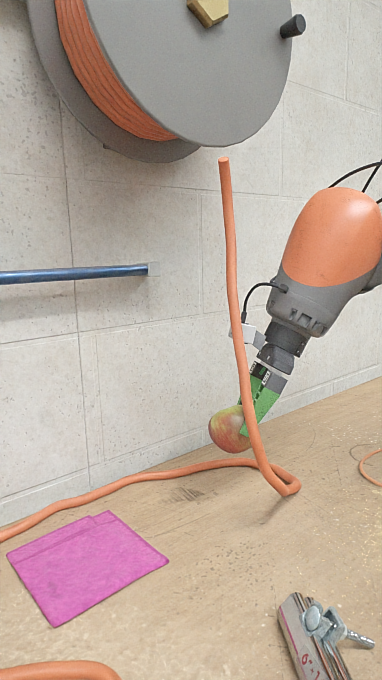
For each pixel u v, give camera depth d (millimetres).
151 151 661
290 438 858
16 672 381
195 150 713
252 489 682
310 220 593
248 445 620
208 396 867
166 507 640
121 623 444
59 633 434
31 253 609
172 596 476
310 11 897
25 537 581
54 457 675
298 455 788
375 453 783
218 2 527
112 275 653
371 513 614
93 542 554
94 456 720
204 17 523
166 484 702
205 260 812
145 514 625
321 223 582
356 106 1043
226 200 567
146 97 499
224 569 514
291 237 617
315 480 703
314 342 1070
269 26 602
